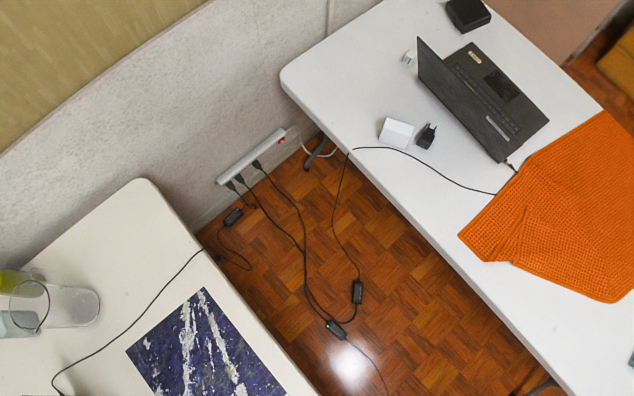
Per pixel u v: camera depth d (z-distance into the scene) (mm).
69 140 745
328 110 1022
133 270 877
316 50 1080
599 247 927
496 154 940
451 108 994
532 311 877
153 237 902
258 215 1678
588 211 956
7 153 639
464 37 1116
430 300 1590
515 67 1090
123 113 810
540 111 1028
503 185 972
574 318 873
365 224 1681
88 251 886
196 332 840
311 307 1567
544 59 1106
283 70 1056
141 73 762
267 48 1025
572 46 1592
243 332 844
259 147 1453
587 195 970
